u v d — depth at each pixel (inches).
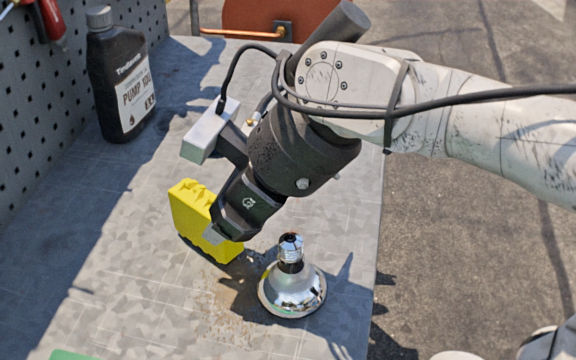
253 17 47.84
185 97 35.88
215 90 36.63
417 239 71.22
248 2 46.94
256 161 18.05
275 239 25.38
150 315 21.64
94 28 26.45
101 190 28.04
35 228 25.54
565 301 61.73
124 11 35.34
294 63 17.51
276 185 18.08
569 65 118.62
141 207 27.02
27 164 26.80
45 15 24.92
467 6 147.10
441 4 146.96
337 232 25.80
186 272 23.63
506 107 12.20
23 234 25.15
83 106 32.15
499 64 115.73
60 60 28.46
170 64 39.95
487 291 63.71
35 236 25.08
